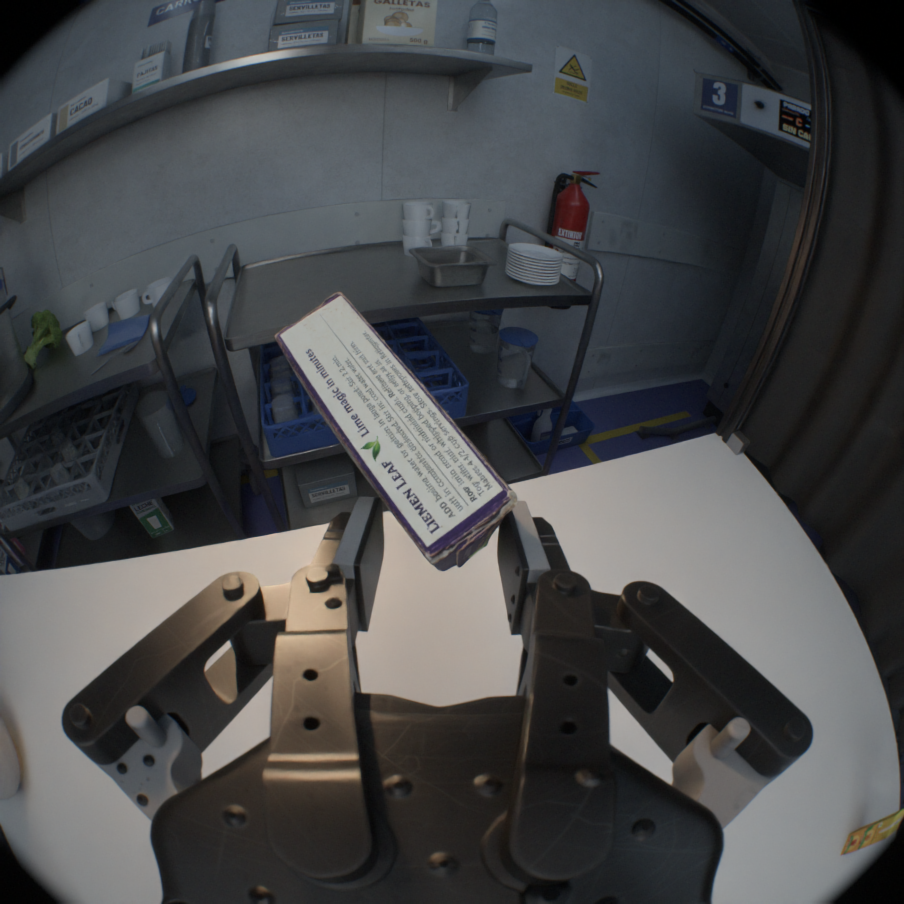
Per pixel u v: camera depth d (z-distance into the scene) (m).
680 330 2.047
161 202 0.771
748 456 1.846
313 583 0.078
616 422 1.981
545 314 1.645
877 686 0.209
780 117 0.455
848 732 0.184
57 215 0.560
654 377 2.264
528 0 0.571
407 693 0.297
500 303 0.812
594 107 0.979
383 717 0.051
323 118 0.807
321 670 0.053
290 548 0.391
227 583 0.073
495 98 0.902
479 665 0.319
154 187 0.723
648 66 0.820
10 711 0.144
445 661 0.321
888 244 0.171
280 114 0.745
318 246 1.099
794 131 0.444
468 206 0.971
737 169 1.285
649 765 0.240
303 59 0.499
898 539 0.254
